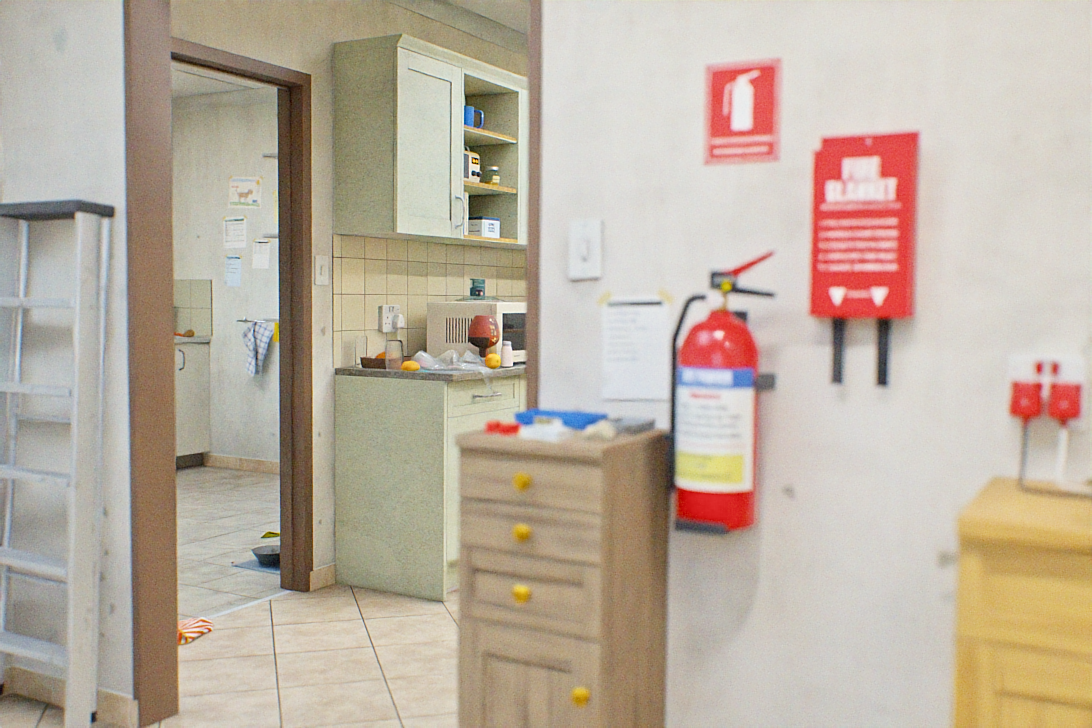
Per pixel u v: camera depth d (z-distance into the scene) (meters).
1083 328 1.792
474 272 5.345
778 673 2.079
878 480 1.968
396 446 4.314
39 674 3.171
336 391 4.451
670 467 2.040
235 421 7.418
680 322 2.025
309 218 4.287
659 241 2.154
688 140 2.113
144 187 2.906
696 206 2.112
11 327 3.052
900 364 1.939
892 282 1.888
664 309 2.154
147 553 2.964
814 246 1.951
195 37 3.754
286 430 4.339
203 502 6.217
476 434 2.032
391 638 3.783
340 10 4.409
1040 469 1.835
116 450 2.970
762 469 2.074
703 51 2.089
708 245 2.104
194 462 7.509
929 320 1.911
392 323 4.732
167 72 2.958
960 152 1.871
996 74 1.837
